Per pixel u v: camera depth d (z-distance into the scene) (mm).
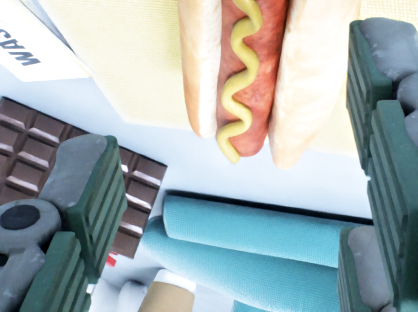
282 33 240
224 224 498
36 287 120
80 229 141
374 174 115
